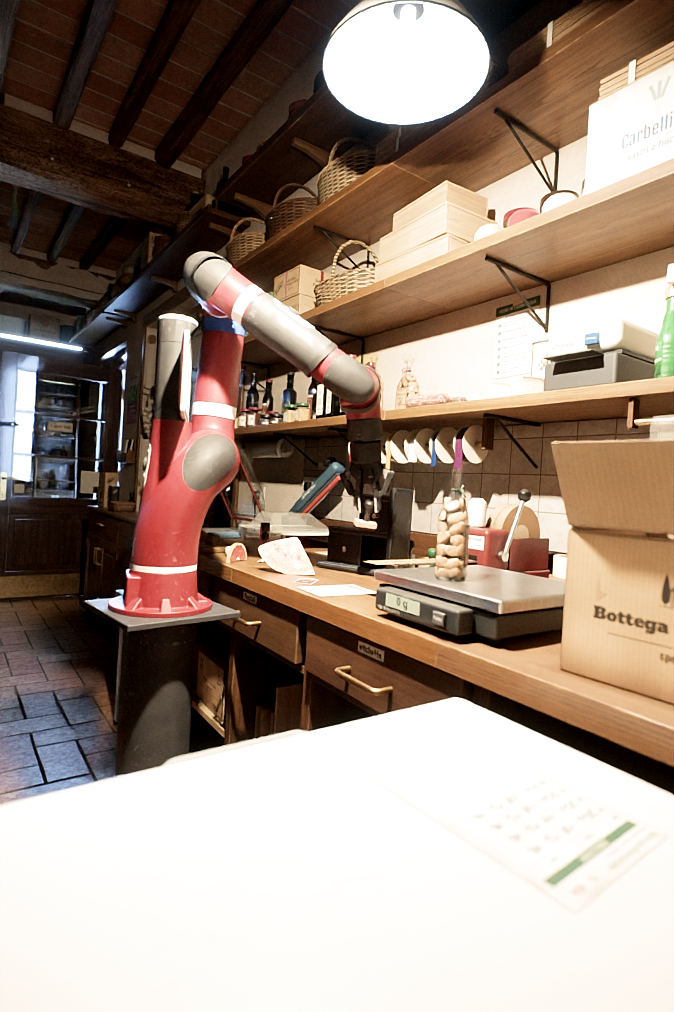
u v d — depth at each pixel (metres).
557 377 1.239
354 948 0.327
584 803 0.498
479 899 0.373
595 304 1.414
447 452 1.598
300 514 2.292
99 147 3.330
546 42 1.228
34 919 0.335
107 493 4.307
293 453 2.605
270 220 2.292
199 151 3.487
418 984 0.306
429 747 0.590
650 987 0.313
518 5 1.605
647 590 0.675
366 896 0.370
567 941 0.342
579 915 0.364
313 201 2.174
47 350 6.342
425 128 1.539
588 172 1.149
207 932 0.333
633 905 0.376
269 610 1.322
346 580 1.379
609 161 1.113
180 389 1.072
